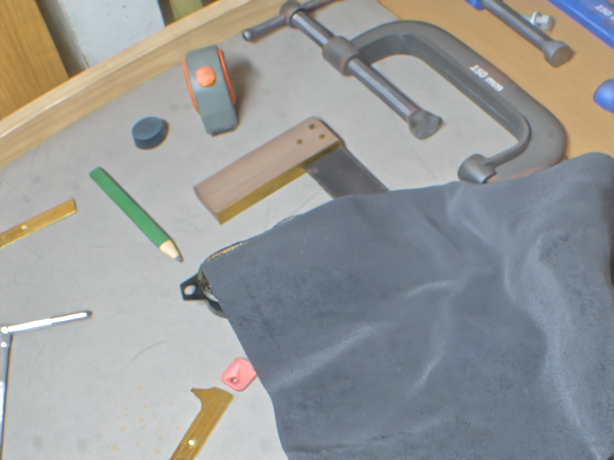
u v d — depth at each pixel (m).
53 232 0.742
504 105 0.750
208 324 0.697
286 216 0.739
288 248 0.677
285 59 0.820
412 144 0.768
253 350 0.678
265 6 0.833
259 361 0.677
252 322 0.675
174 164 0.768
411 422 0.648
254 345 0.679
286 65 0.817
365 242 0.690
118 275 0.719
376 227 0.706
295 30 0.839
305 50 0.825
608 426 0.570
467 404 0.655
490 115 0.777
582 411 0.588
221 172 0.739
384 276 0.687
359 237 0.690
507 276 0.657
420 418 0.649
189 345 0.690
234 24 0.828
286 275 0.669
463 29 0.833
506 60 0.813
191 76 0.729
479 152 0.763
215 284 0.676
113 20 1.039
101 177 0.756
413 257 0.703
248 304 0.672
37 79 1.034
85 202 0.754
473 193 0.676
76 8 0.986
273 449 0.652
